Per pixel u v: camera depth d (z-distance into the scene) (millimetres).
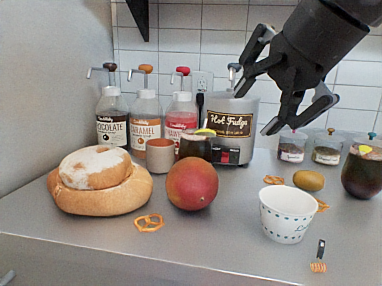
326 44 247
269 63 313
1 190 552
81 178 470
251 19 836
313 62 266
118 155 525
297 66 291
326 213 535
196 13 860
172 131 729
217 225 478
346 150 874
